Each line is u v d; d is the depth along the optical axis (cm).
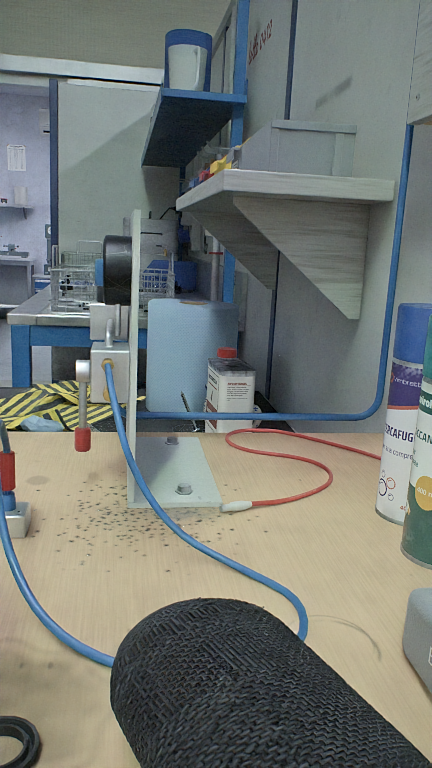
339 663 38.5
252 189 82.9
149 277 279.7
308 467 72.1
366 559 51.5
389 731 25.2
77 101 329.7
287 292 141.4
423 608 36.4
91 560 49.1
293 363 135.6
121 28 431.4
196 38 195.4
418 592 37.7
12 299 802.7
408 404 56.1
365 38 98.1
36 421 116.0
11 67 419.4
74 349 215.0
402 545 53.1
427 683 35.6
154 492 61.3
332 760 22.7
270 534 55.0
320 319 117.9
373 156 94.2
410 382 55.7
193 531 54.9
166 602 44.0
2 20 419.8
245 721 24.7
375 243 93.0
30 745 30.7
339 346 107.5
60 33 426.6
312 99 125.1
